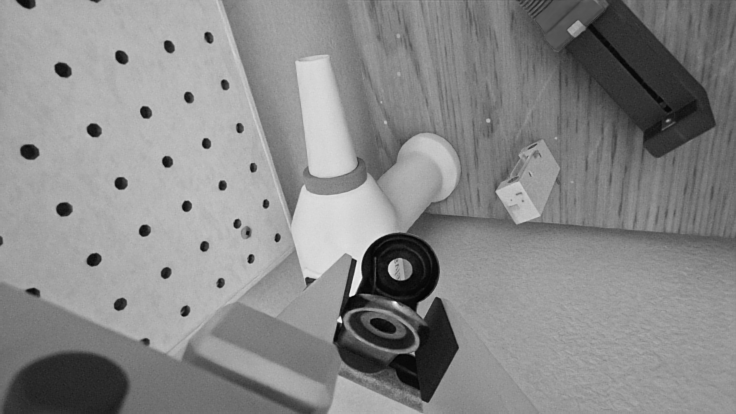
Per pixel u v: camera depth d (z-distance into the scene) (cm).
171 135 21.4
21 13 16.0
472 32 28.6
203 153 23.0
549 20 21.3
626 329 26.3
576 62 26.4
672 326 25.8
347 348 12.6
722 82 23.5
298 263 34.0
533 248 35.7
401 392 12.6
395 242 12.7
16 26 15.9
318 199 22.4
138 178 20.1
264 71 29.5
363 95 40.0
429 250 12.7
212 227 23.9
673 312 26.7
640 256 32.0
